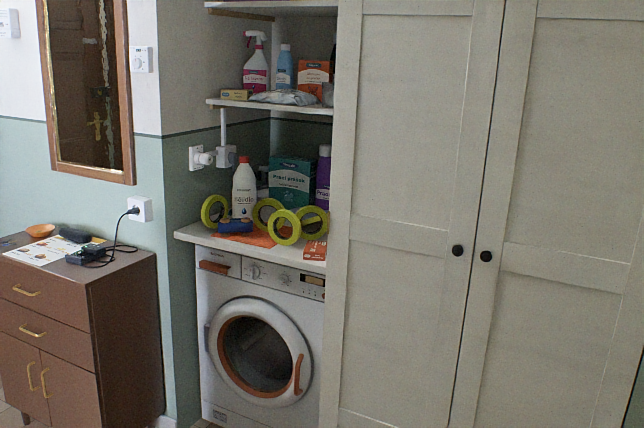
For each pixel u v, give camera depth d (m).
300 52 2.207
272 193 2.207
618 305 1.232
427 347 1.500
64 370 1.818
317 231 1.847
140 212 1.838
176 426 2.105
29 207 2.208
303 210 1.816
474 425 1.492
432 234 1.401
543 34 1.164
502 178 1.280
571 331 1.299
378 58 1.355
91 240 1.956
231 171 2.156
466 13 1.223
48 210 2.150
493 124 1.258
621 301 1.226
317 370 1.865
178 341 2.028
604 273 1.224
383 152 1.414
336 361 1.655
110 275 1.712
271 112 2.346
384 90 1.369
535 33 1.171
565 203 1.232
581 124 1.174
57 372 1.843
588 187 1.200
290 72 1.982
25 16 1.928
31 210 2.206
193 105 1.876
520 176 1.265
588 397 1.319
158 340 1.996
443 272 1.420
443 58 1.279
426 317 1.477
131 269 1.805
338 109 1.437
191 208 1.965
